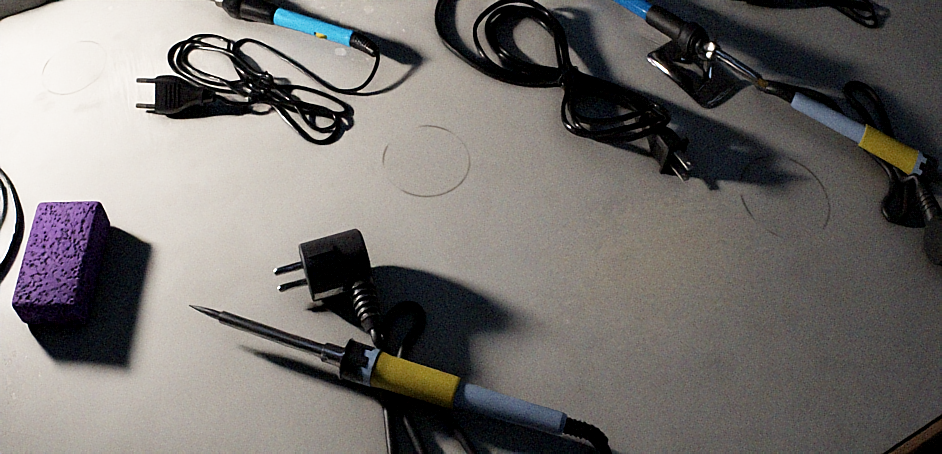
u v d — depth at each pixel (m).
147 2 0.689
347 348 0.477
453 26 0.674
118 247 0.545
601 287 0.538
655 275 0.543
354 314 0.522
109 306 0.518
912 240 0.565
